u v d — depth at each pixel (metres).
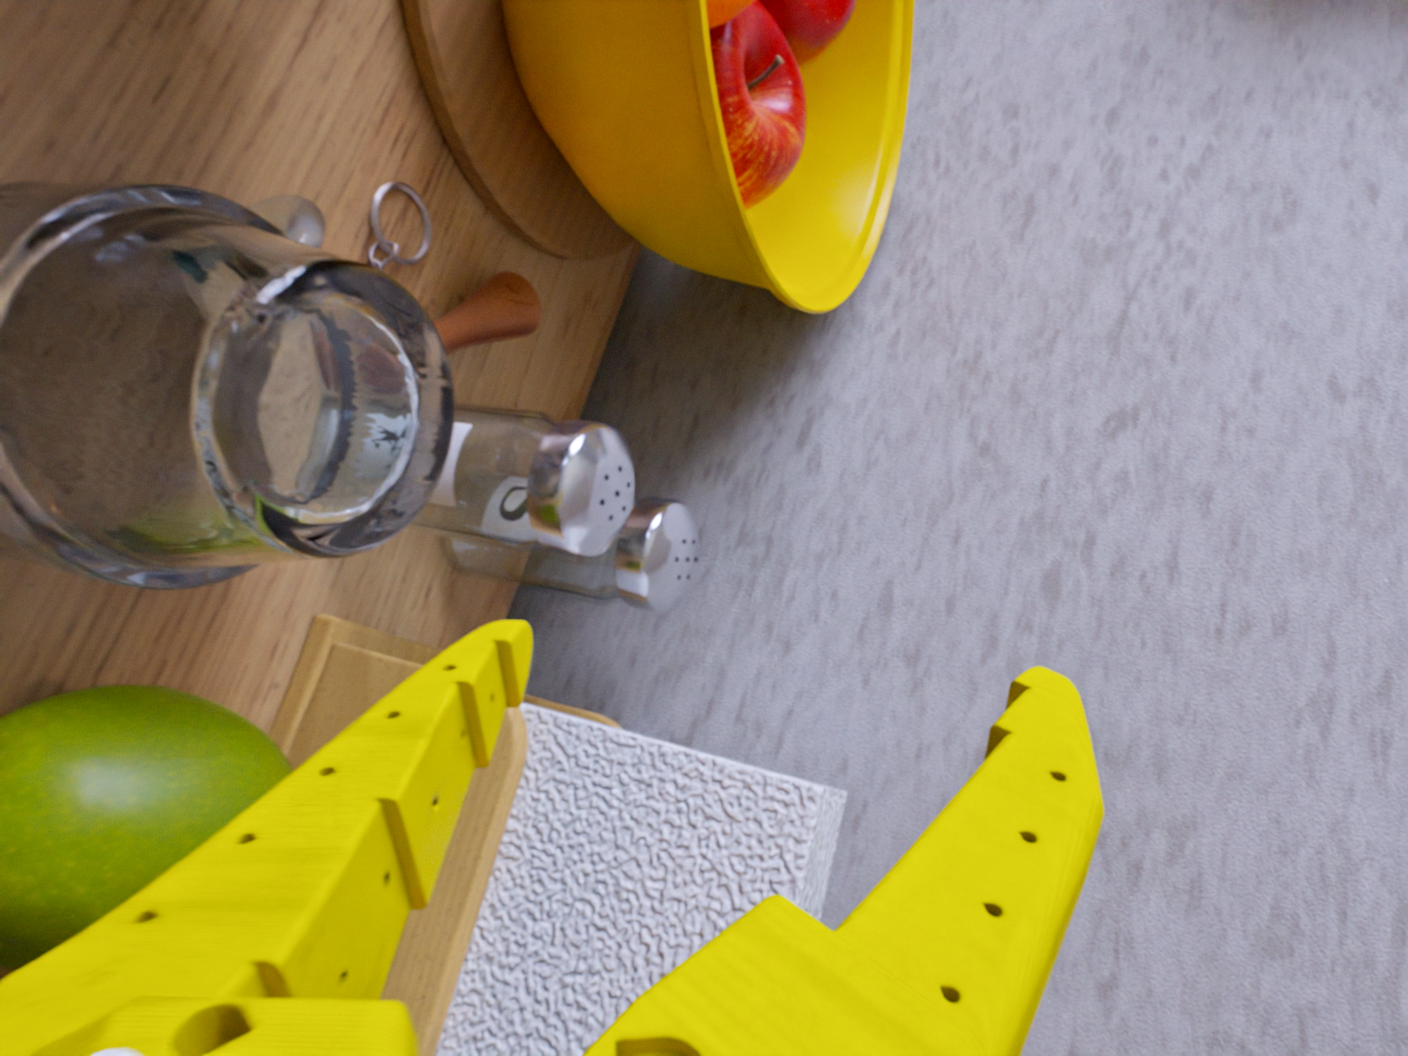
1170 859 0.260
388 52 0.261
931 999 0.066
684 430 0.380
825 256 0.357
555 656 0.357
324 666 0.258
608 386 0.404
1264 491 0.291
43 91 0.183
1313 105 0.340
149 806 0.167
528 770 0.230
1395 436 0.284
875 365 0.360
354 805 0.086
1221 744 0.267
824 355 0.371
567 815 0.221
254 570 0.244
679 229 0.277
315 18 0.238
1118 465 0.311
